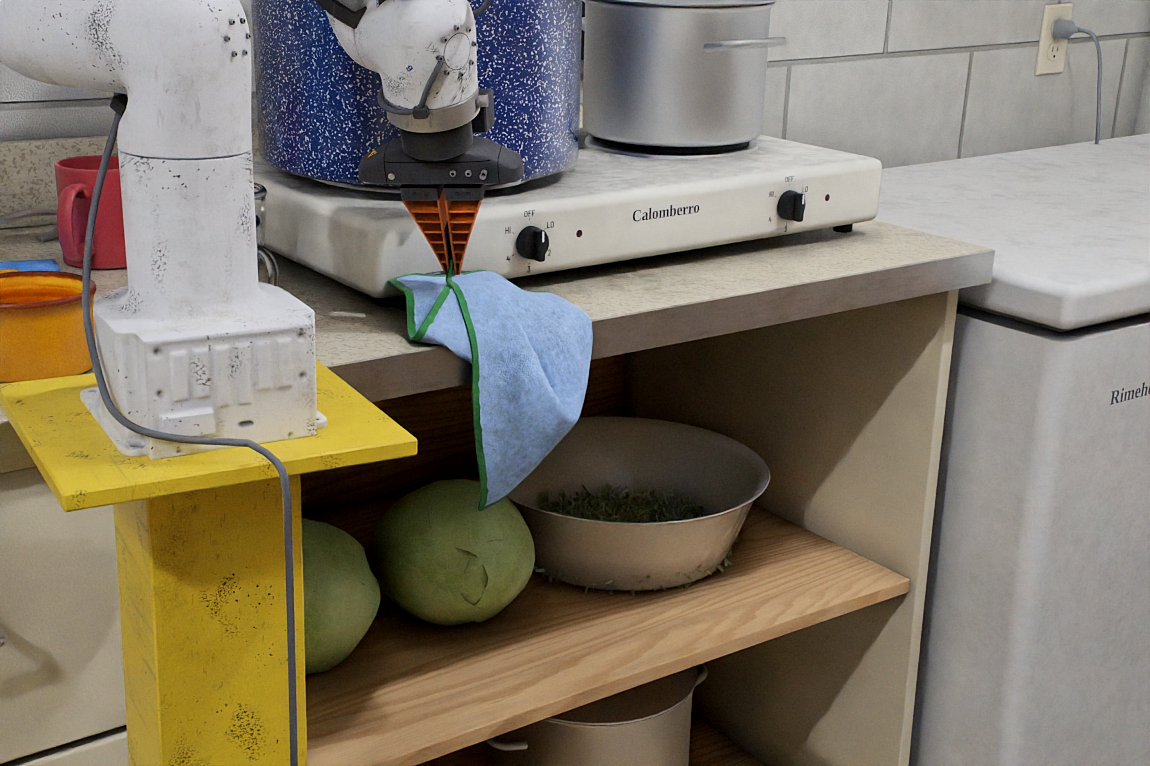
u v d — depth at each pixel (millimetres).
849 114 2402
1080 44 2685
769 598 1790
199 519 986
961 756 1906
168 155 924
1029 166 2386
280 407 960
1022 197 2145
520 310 1352
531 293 1412
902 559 1859
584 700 1580
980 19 2519
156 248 944
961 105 2550
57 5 923
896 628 1887
